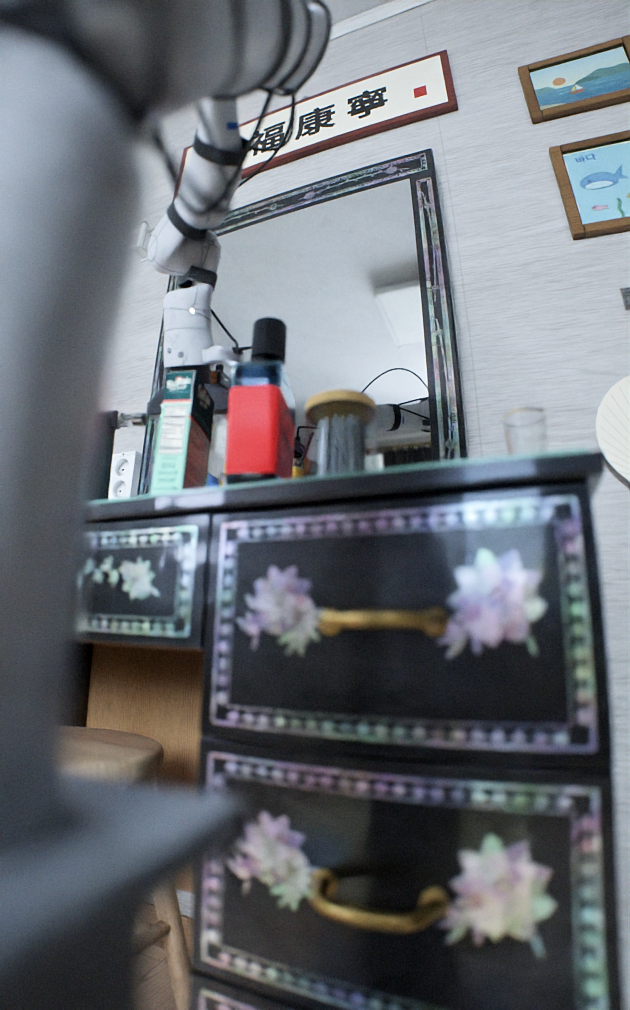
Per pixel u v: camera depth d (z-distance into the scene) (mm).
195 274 696
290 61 357
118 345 1284
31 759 97
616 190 837
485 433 834
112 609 506
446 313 865
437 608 377
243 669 430
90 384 126
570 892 290
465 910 311
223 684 433
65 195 116
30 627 101
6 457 98
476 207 960
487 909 306
